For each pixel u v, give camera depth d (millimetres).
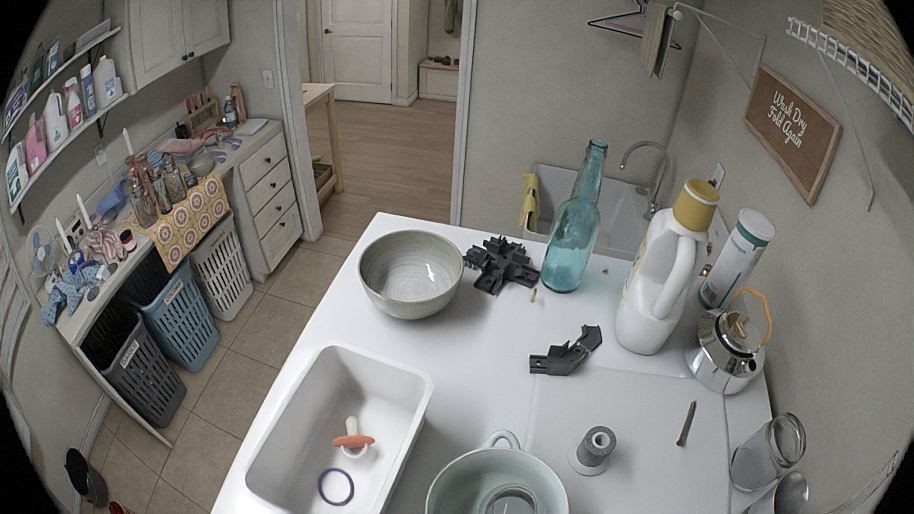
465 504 373
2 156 390
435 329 564
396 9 3797
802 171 639
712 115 1201
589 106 1699
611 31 1449
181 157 1678
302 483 371
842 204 492
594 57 1546
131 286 1619
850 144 453
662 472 402
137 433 1400
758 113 851
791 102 672
